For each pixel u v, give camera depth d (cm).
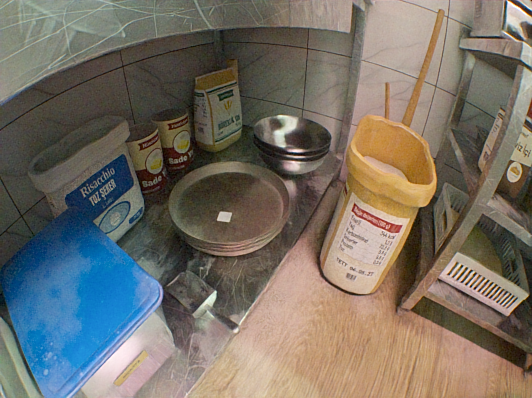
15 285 36.9
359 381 58.9
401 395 53.1
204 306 57.3
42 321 32.3
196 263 70.3
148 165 84.7
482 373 48.2
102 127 70.6
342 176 121.9
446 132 68.7
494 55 25.0
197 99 96.0
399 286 79.3
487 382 45.1
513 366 43.5
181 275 66.8
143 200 84.1
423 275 58.6
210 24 16.4
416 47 62.5
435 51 58.0
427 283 57.3
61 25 8.0
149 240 76.9
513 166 32.5
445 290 57.4
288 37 93.1
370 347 65.6
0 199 57.5
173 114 91.2
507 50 17.5
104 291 36.9
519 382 37.6
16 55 6.8
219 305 61.1
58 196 54.3
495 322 45.5
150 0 11.3
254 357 67.4
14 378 28.9
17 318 31.9
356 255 65.9
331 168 101.8
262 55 106.3
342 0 38.8
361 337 68.3
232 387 61.5
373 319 72.0
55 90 61.2
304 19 28.6
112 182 67.0
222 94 97.9
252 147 115.1
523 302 42.5
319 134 98.1
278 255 71.2
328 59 89.6
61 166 49.5
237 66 106.6
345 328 71.1
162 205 88.4
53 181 49.3
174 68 100.9
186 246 74.7
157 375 48.8
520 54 13.5
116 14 10.2
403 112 82.9
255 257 71.0
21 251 42.9
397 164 77.0
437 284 59.3
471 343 57.4
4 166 55.3
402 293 77.1
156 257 72.2
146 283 37.8
